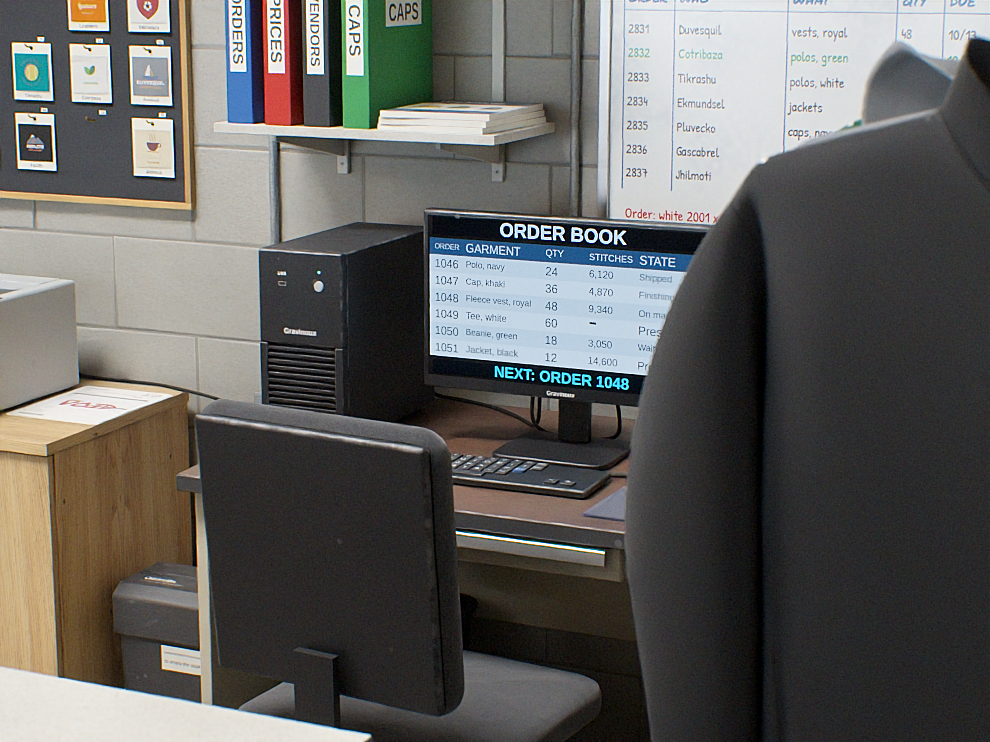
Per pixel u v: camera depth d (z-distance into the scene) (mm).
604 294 3316
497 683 3084
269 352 3454
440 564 2672
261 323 3447
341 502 2705
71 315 4062
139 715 1720
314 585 2776
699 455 1482
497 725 2933
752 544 1499
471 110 3483
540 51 3648
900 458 1433
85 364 4225
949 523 1429
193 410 4134
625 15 3552
